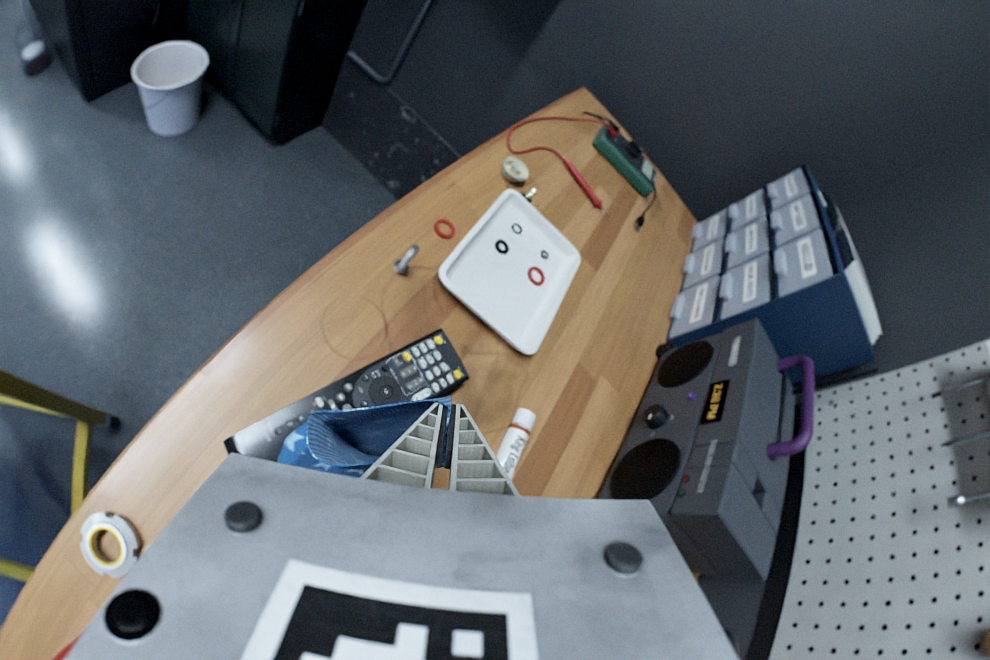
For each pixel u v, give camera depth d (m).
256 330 0.296
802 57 0.538
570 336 0.489
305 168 1.312
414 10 0.893
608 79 0.818
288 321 0.313
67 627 0.131
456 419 0.135
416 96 1.118
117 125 0.913
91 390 0.746
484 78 0.973
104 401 0.763
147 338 0.881
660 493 0.351
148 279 0.917
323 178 1.343
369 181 1.449
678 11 0.618
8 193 0.628
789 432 0.416
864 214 0.606
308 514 0.054
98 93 0.843
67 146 0.785
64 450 0.652
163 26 0.878
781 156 0.714
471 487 0.101
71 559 0.156
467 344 0.405
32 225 0.689
